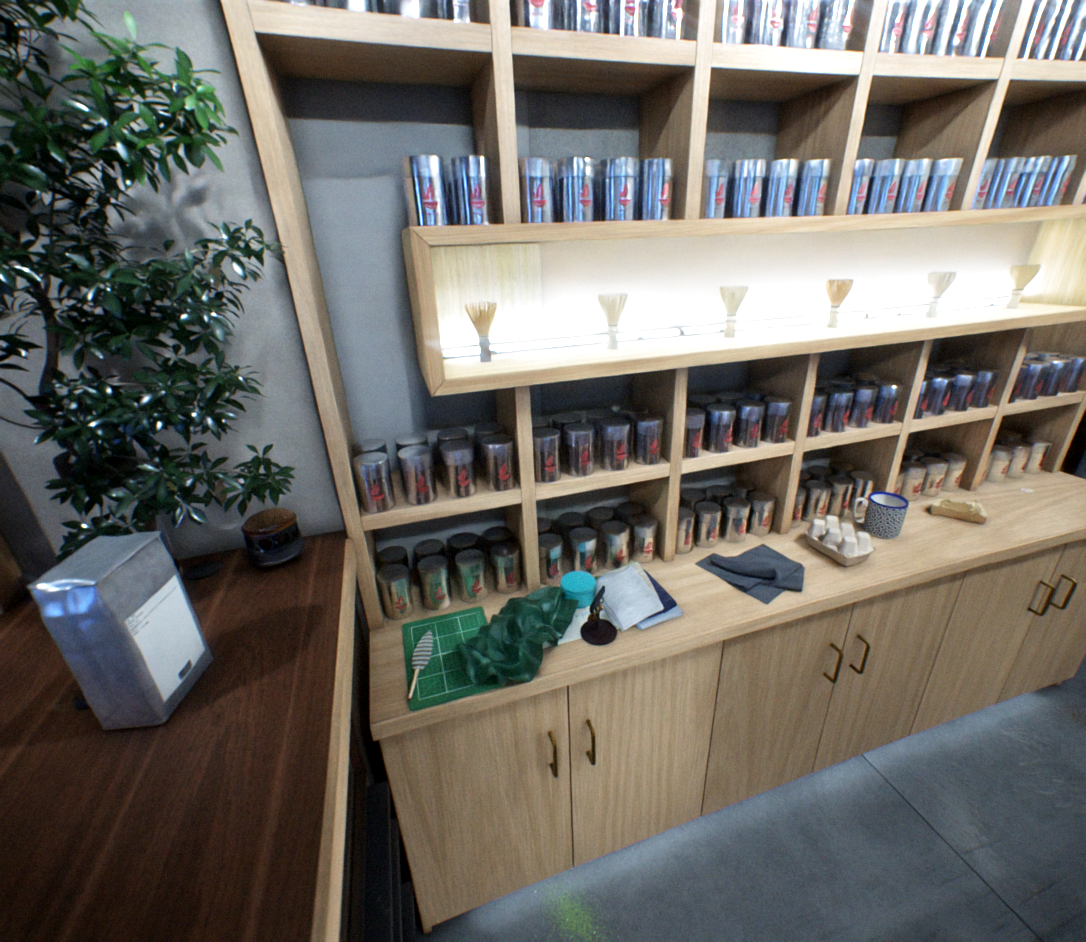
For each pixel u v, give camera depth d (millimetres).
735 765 1322
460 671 986
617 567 1268
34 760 592
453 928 1212
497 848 1142
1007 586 1408
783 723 1319
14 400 794
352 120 923
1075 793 1468
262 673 693
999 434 1740
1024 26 1049
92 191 677
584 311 1139
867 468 1509
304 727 613
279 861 483
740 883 1276
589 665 993
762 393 1308
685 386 1118
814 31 934
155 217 763
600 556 1330
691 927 1201
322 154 928
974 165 1137
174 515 711
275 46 745
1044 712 1702
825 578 1215
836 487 1437
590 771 1143
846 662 1304
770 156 1199
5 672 716
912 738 1621
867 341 1166
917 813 1419
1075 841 1359
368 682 1095
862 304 1374
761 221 972
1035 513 1459
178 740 604
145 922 447
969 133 1136
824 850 1339
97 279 608
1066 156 1220
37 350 779
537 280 1075
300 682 676
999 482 1638
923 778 1506
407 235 857
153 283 680
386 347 1087
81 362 626
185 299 650
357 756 881
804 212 1070
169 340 824
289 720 623
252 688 670
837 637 1250
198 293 633
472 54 791
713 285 1214
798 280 1283
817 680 1293
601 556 1290
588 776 1148
